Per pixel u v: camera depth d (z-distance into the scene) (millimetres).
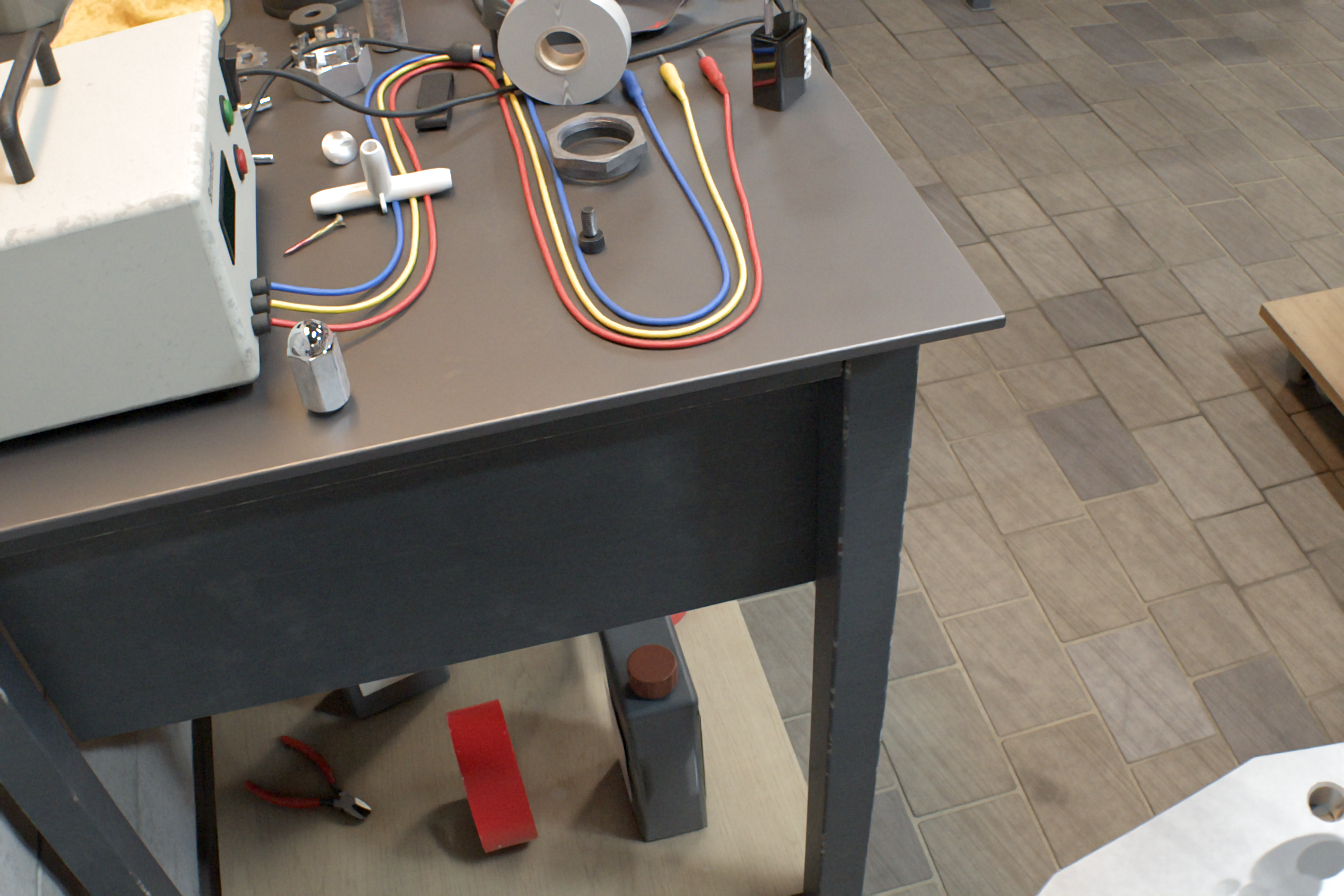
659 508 768
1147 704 1475
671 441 734
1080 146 2311
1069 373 1881
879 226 690
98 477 591
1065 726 1464
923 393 1867
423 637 795
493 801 1119
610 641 1107
